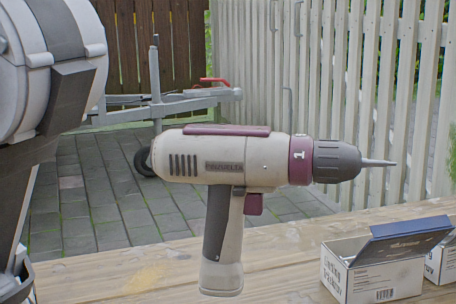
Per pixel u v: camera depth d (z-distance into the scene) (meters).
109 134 4.030
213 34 4.080
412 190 1.990
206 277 0.553
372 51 2.133
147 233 2.460
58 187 3.039
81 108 0.262
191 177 0.516
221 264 0.548
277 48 3.029
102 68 0.268
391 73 2.042
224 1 3.830
